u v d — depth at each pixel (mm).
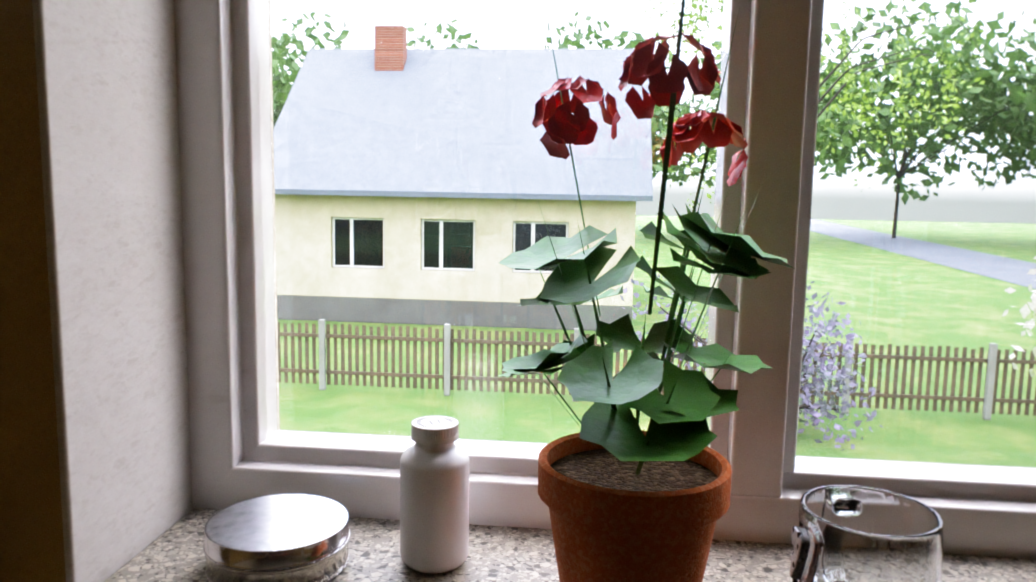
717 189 715
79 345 581
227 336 728
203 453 744
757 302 674
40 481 575
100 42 595
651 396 498
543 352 575
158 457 691
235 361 741
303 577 601
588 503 509
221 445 741
